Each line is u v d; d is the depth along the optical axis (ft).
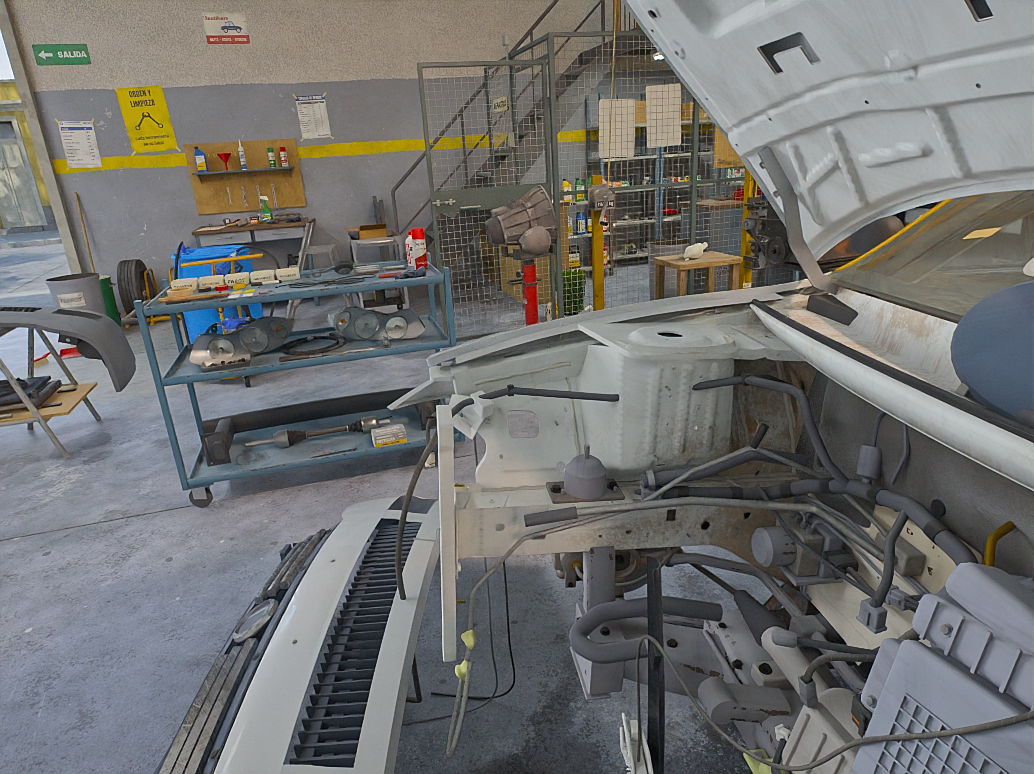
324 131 22.898
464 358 4.684
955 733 2.085
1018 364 2.697
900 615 3.674
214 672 4.957
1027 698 1.997
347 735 4.273
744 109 4.128
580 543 4.405
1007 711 1.980
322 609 5.161
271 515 9.354
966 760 2.047
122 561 8.474
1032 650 2.030
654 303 5.018
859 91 3.213
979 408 2.461
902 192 3.614
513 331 4.892
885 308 4.028
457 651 6.575
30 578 8.238
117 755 5.645
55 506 10.010
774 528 4.154
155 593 7.786
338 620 5.184
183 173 22.090
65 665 6.727
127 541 8.928
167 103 21.346
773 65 3.769
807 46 3.428
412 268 10.592
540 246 13.950
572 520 4.240
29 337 12.605
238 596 7.634
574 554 5.340
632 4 4.115
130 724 5.954
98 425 13.156
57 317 11.728
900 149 3.328
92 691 6.365
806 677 3.089
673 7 3.822
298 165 22.946
